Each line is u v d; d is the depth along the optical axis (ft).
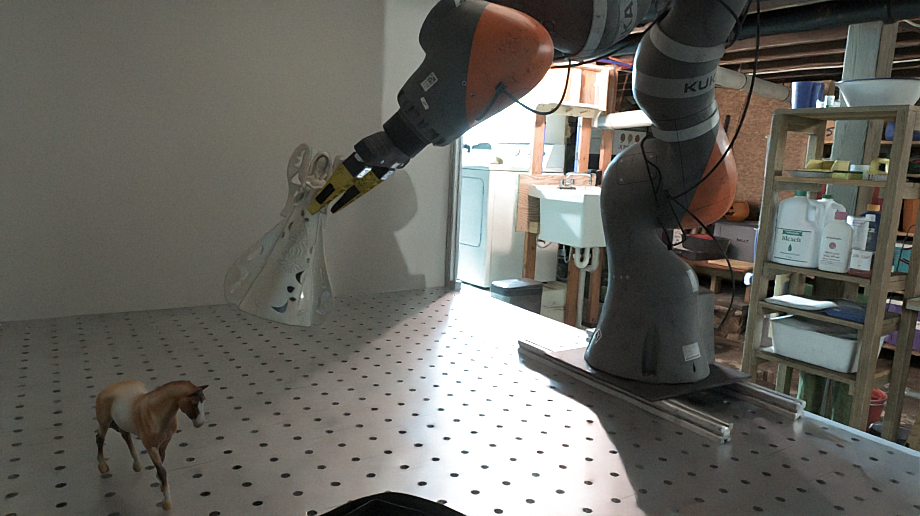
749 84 14.890
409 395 3.786
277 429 3.241
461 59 2.577
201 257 5.579
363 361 4.362
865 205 9.327
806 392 9.162
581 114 15.166
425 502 2.465
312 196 2.930
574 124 25.334
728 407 3.843
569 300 16.042
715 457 3.167
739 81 14.487
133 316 5.203
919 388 13.322
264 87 5.632
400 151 2.840
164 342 4.564
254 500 2.579
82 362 4.074
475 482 2.808
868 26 8.923
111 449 2.946
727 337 16.456
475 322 5.542
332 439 3.159
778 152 8.662
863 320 7.987
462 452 3.112
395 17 6.184
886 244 7.592
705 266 17.448
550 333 5.336
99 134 5.018
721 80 13.933
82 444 2.980
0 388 3.592
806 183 9.072
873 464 3.175
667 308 3.867
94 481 2.663
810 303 8.801
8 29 4.609
